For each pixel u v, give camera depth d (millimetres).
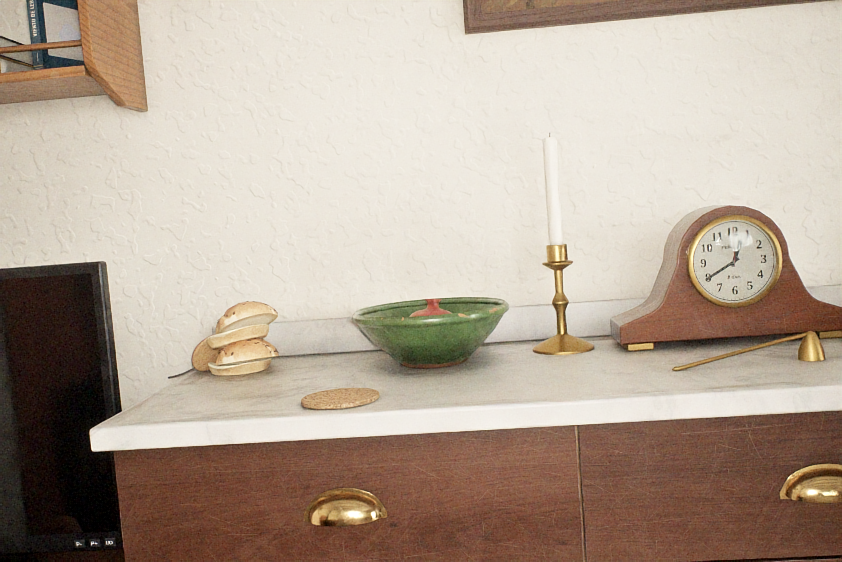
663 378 1114
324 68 1501
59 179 1552
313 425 1055
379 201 1512
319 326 1516
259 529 1095
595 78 1467
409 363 1306
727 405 1015
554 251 1359
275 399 1168
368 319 1269
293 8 1496
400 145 1501
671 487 1051
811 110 1445
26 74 1337
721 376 1099
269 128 1516
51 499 1343
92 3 1336
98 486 1336
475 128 1489
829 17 1431
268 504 1092
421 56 1486
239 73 1512
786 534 1045
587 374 1175
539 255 1498
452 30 1479
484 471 1067
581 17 1442
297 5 1495
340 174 1513
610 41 1461
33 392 1331
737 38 1445
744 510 1047
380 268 1521
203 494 1097
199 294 1550
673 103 1461
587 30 1462
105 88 1385
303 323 1518
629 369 1187
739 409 1015
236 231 1535
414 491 1076
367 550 1087
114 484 1334
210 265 1544
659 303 1315
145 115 1531
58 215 1558
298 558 1094
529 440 1060
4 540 1355
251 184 1527
